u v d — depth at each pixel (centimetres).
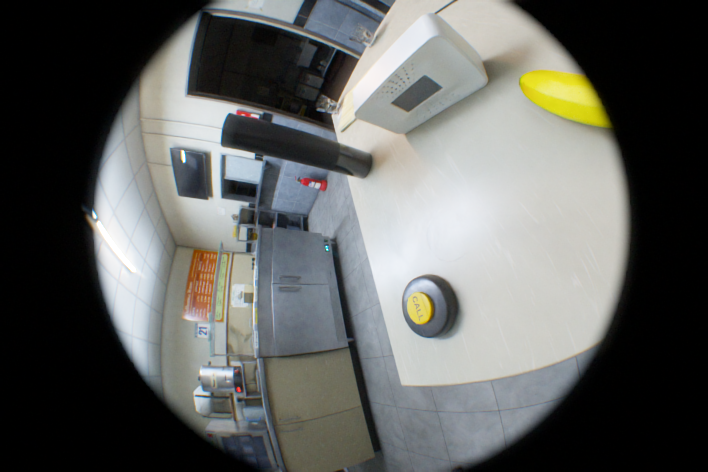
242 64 349.7
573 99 6.1
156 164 181.7
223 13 91.9
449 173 18.3
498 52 12.8
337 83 330.8
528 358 9.3
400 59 13.6
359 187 34.6
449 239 17.5
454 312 15.2
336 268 215.7
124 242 139.0
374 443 105.9
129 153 126.1
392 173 26.6
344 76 300.2
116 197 116.1
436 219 19.2
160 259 249.1
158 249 241.0
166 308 250.4
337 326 161.1
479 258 14.6
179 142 176.7
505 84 12.8
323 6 113.4
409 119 22.1
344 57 328.6
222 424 85.7
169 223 273.6
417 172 22.4
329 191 268.3
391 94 17.8
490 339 12.3
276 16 111.1
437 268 18.3
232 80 373.1
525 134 11.7
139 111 118.9
